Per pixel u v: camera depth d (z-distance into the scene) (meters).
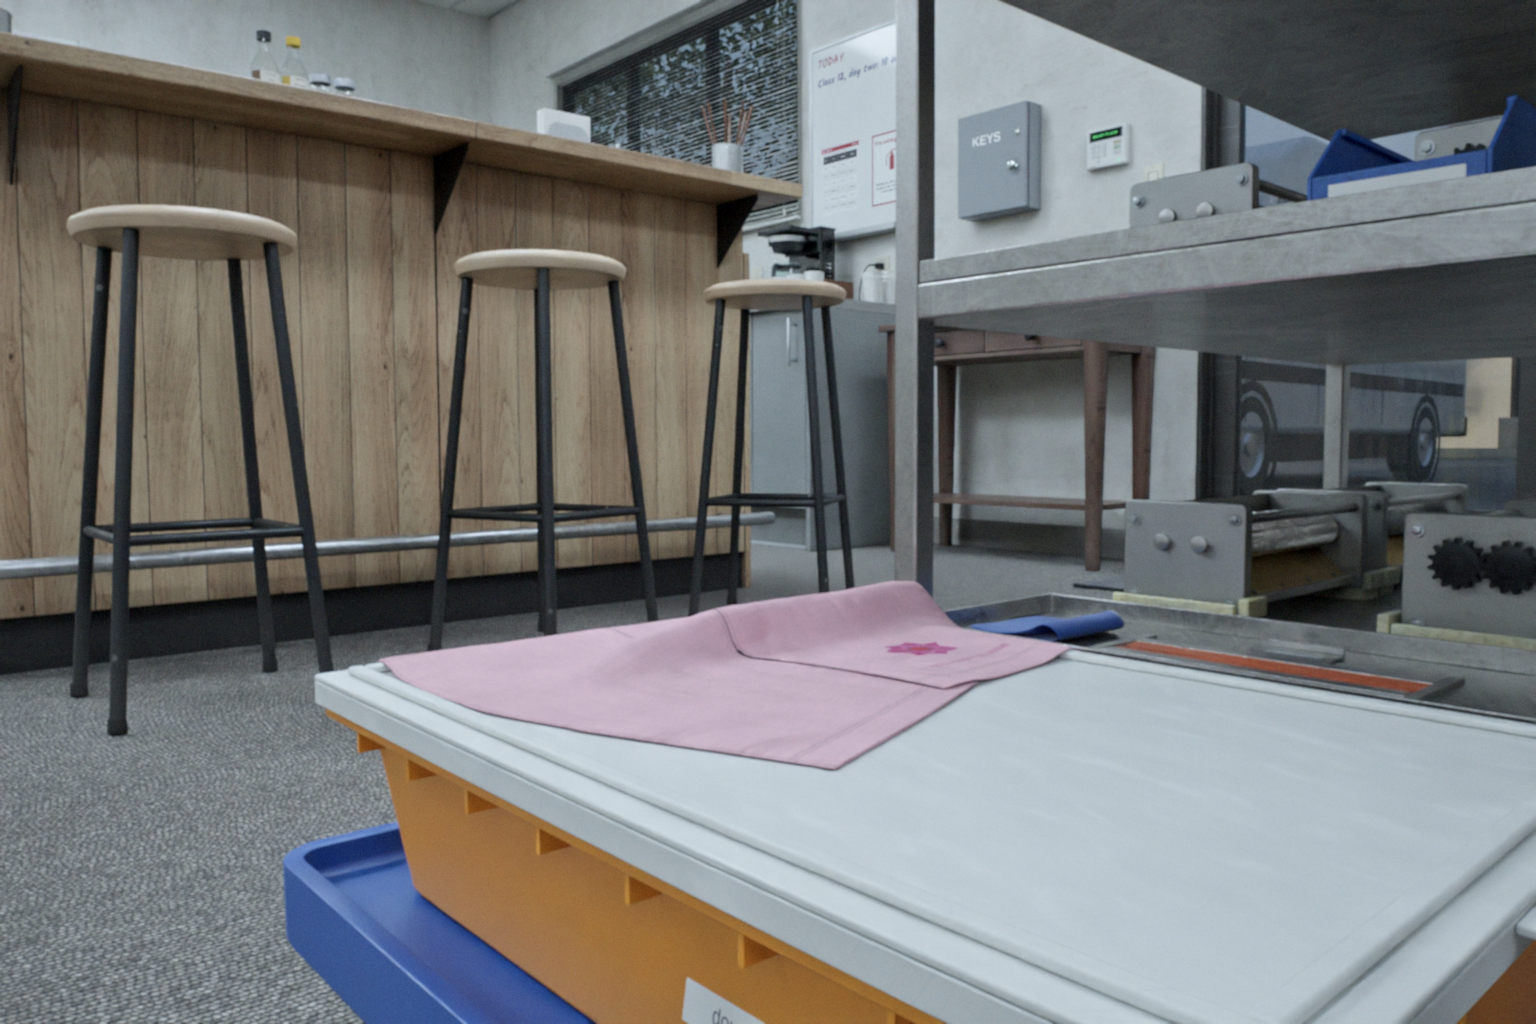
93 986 0.816
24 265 1.895
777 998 0.398
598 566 2.717
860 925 0.328
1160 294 0.757
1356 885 0.351
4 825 1.160
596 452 2.680
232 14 5.826
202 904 0.965
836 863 0.362
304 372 2.219
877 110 4.396
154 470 2.047
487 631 2.350
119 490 1.530
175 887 1.002
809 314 2.353
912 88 0.909
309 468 2.235
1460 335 1.060
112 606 1.525
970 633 0.772
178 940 0.895
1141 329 1.005
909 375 0.926
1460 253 0.615
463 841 0.594
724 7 5.107
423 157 2.360
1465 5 1.002
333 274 2.247
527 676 0.661
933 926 0.325
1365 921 0.325
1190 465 3.485
